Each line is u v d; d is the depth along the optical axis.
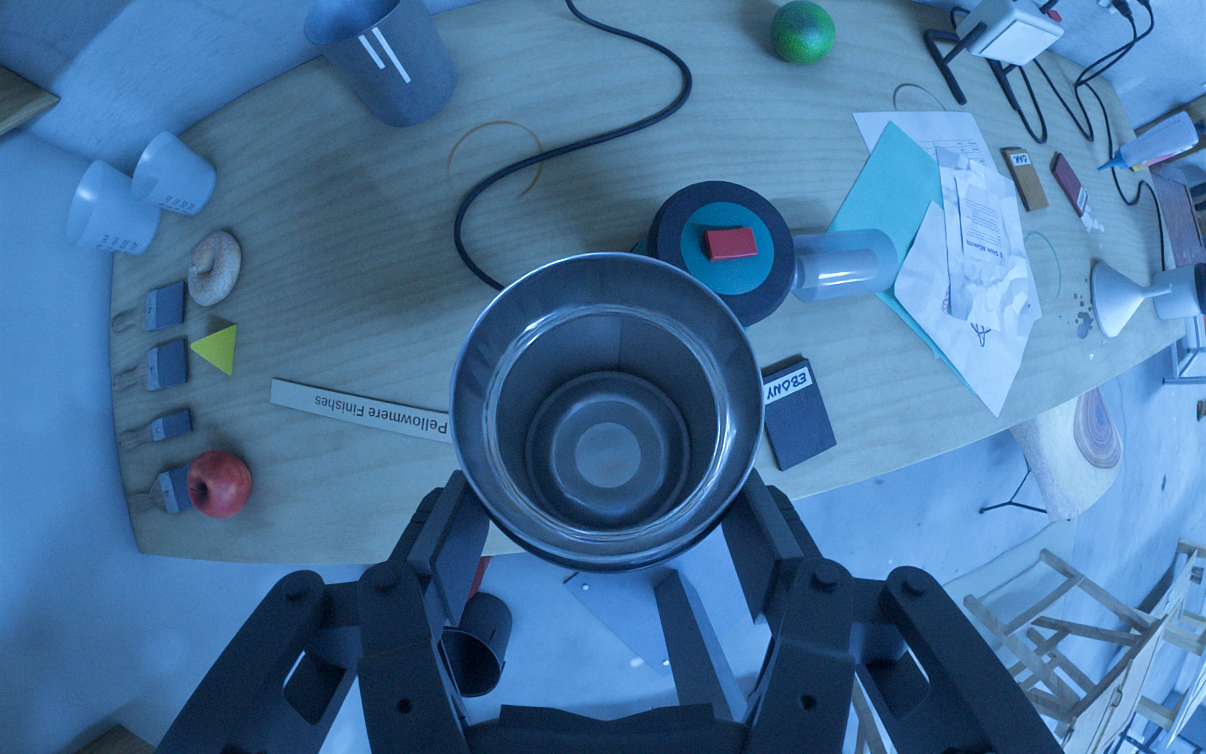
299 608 0.058
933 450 0.353
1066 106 0.367
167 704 0.285
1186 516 1.204
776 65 0.368
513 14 0.371
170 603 0.378
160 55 0.236
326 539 0.350
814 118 0.365
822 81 0.367
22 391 0.200
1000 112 0.368
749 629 1.224
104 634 0.237
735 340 0.093
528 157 0.363
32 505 0.189
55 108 0.172
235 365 0.357
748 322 0.226
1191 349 1.213
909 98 0.367
